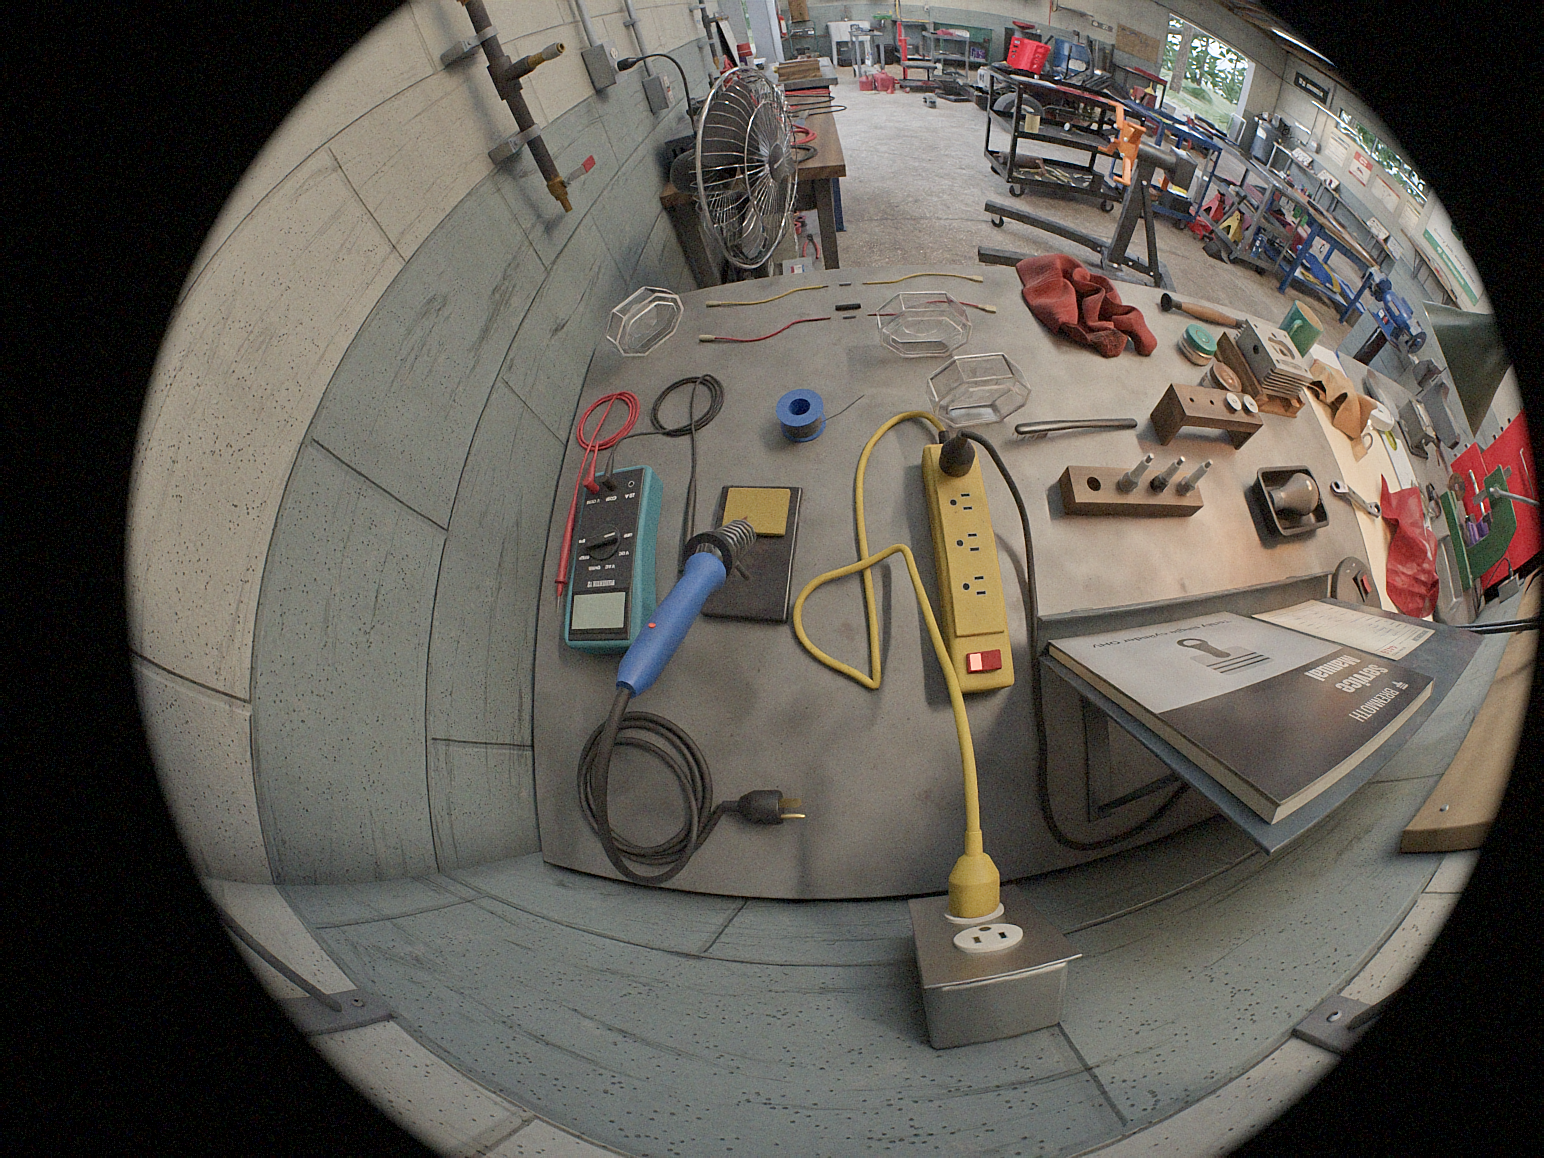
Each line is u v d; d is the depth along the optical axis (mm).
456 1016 80
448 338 329
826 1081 104
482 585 412
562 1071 77
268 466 131
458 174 249
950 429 475
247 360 82
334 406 195
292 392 143
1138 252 1849
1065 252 1833
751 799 353
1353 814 149
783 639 420
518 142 291
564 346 565
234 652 93
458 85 156
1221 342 475
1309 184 2415
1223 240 1975
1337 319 1729
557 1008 127
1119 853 339
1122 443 456
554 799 383
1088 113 2168
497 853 341
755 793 359
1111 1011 113
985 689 364
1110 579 410
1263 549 398
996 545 431
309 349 149
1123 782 347
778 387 512
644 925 271
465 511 387
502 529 452
